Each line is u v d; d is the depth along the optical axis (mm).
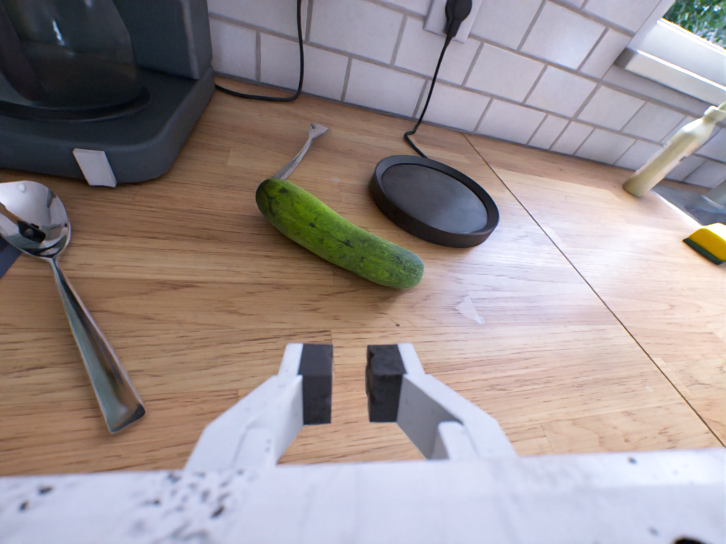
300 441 165
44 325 170
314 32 453
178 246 232
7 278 182
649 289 388
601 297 345
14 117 221
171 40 314
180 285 210
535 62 539
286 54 469
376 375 77
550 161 653
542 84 571
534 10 477
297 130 422
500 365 239
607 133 683
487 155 568
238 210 278
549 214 462
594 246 429
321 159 385
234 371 181
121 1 287
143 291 199
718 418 264
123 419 148
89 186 248
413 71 518
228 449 53
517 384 231
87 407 150
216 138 351
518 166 574
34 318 171
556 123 642
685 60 708
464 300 278
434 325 248
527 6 472
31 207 207
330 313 228
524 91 576
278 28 443
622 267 409
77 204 233
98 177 237
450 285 287
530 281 328
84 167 228
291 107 471
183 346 183
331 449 167
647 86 615
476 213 366
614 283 374
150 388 163
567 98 602
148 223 239
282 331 207
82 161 225
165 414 157
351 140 449
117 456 141
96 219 228
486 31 489
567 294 330
